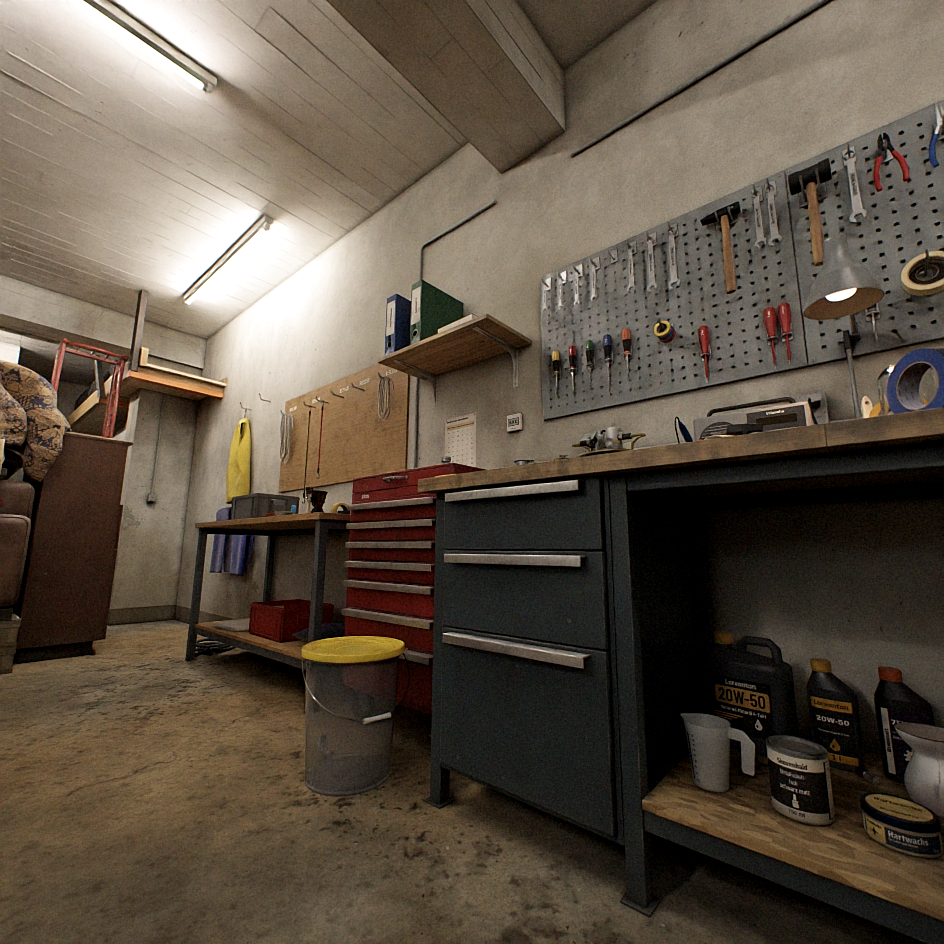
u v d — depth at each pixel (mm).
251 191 2925
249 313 4316
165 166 2742
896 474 1032
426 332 2171
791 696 1153
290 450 3415
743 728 1173
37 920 870
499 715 1159
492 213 2368
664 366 1664
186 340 4861
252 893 943
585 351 1886
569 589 1079
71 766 1483
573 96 2121
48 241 3424
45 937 832
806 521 1344
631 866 929
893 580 1206
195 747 1632
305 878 987
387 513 1856
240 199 2996
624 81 1951
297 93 2296
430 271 2636
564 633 1073
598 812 968
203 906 907
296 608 2438
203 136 2540
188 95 2311
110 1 1916
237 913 891
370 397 2836
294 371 3569
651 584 1199
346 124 2461
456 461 2302
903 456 748
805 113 1486
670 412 1642
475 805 1275
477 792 1344
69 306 4164
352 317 3120
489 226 2369
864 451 781
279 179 2831
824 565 1303
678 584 1351
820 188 1388
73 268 3751
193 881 975
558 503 1128
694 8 1786
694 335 1609
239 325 4441
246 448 3833
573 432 1889
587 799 987
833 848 784
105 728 1797
